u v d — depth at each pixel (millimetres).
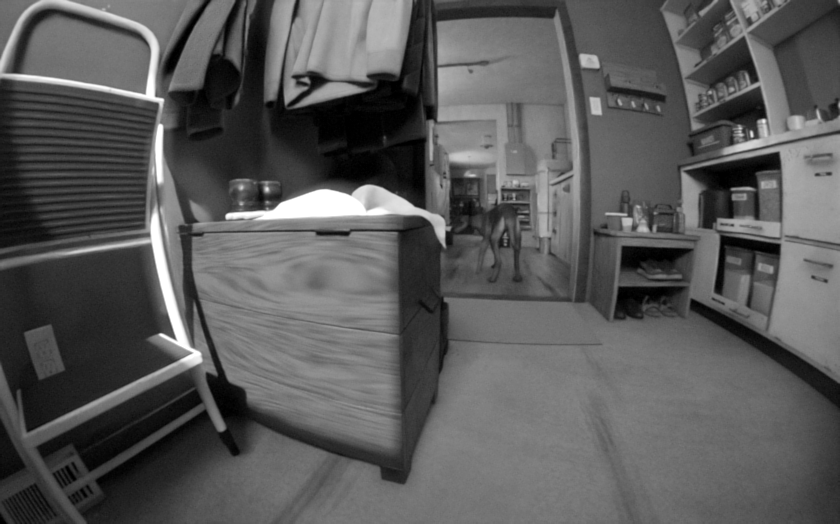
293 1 627
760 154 543
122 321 390
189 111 484
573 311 1388
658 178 1315
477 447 547
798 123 338
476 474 466
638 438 457
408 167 1730
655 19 1095
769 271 558
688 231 1184
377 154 1213
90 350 301
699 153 1059
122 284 398
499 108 4199
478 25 2145
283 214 485
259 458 471
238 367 517
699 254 1075
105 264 358
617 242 1157
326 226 411
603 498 332
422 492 427
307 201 496
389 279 394
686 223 1234
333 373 443
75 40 171
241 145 730
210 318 522
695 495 231
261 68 745
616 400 625
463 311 1488
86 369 223
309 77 672
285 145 931
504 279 2221
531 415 640
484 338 1142
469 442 566
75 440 202
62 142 175
